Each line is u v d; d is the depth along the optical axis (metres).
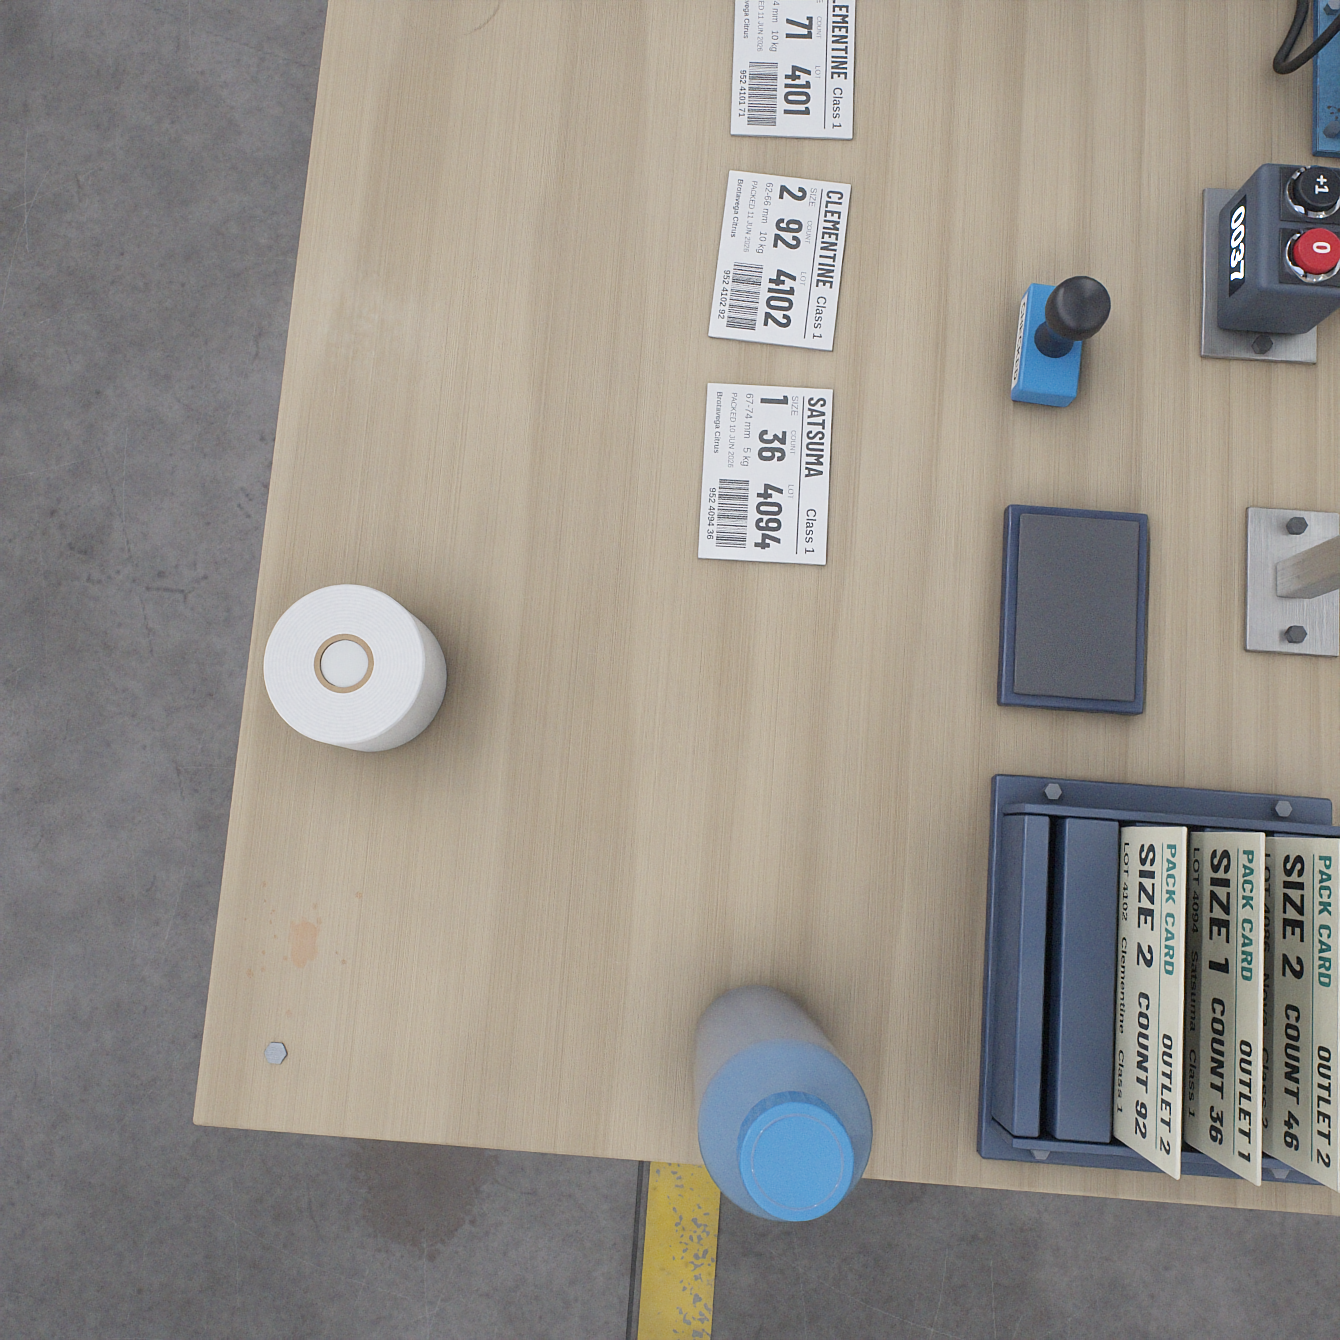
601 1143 0.607
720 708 0.635
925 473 0.651
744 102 0.677
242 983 0.618
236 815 0.629
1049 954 0.586
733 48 0.684
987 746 0.632
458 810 0.629
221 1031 0.615
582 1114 0.609
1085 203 0.671
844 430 0.654
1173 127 0.676
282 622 0.583
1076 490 0.650
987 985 0.608
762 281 0.663
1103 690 0.621
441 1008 0.616
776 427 0.653
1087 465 0.651
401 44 0.685
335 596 0.584
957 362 0.659
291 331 0.663
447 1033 0.614
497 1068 0.612
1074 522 0.633
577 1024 0.615
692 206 0.671
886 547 0.646
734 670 0.638
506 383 0.659
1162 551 0.645
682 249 0.668
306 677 0.579
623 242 0.669
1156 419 0.654
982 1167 0.605
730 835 0.627
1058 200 0.671
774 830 0.627
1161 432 0.654
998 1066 0.590
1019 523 0.636
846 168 0.674
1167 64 0.681
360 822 0.628
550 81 0.682
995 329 0.661
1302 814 0.617
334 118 0.679
